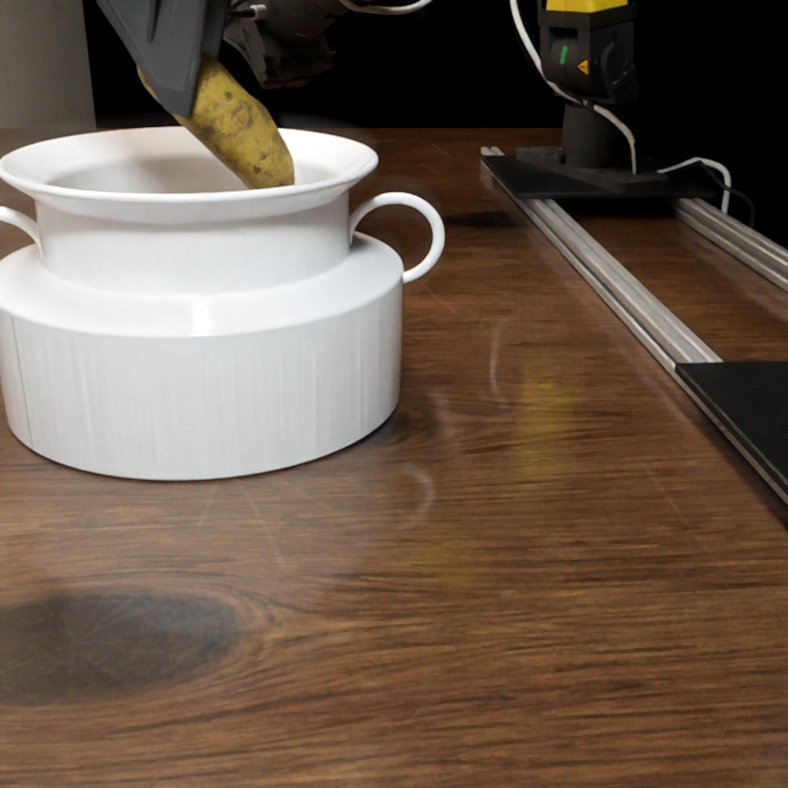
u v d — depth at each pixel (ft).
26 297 1.506
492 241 2.809
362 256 1.706
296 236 1.512
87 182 1.776
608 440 1.642
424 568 1.288
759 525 1.398
